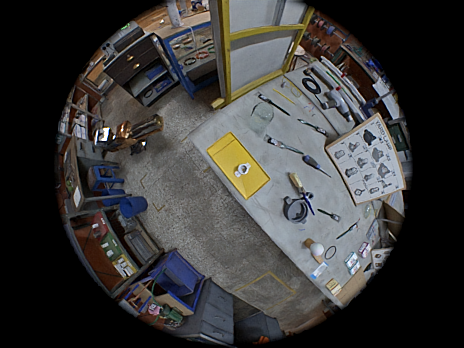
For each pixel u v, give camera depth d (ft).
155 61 3.713
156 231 3.991
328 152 1.561
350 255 1.330
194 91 4.236
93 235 2.088
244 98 1.715
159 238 3.955
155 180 4.240
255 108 1.693
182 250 3.910
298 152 1.585
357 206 1.496
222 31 0.838
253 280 3.727
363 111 1.720
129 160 4.342
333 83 1.646
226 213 4.106
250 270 3.804
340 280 1.284
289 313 3.280
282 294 3.559
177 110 4.586
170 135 4.451
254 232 4.016
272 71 2.512
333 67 1.709
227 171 1.568
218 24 0.806
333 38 2.864
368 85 3.189
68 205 1.523
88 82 2.929
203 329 1.311
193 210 4.116
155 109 4.620
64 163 1.810
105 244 2.115
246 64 1.807
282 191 1.551
